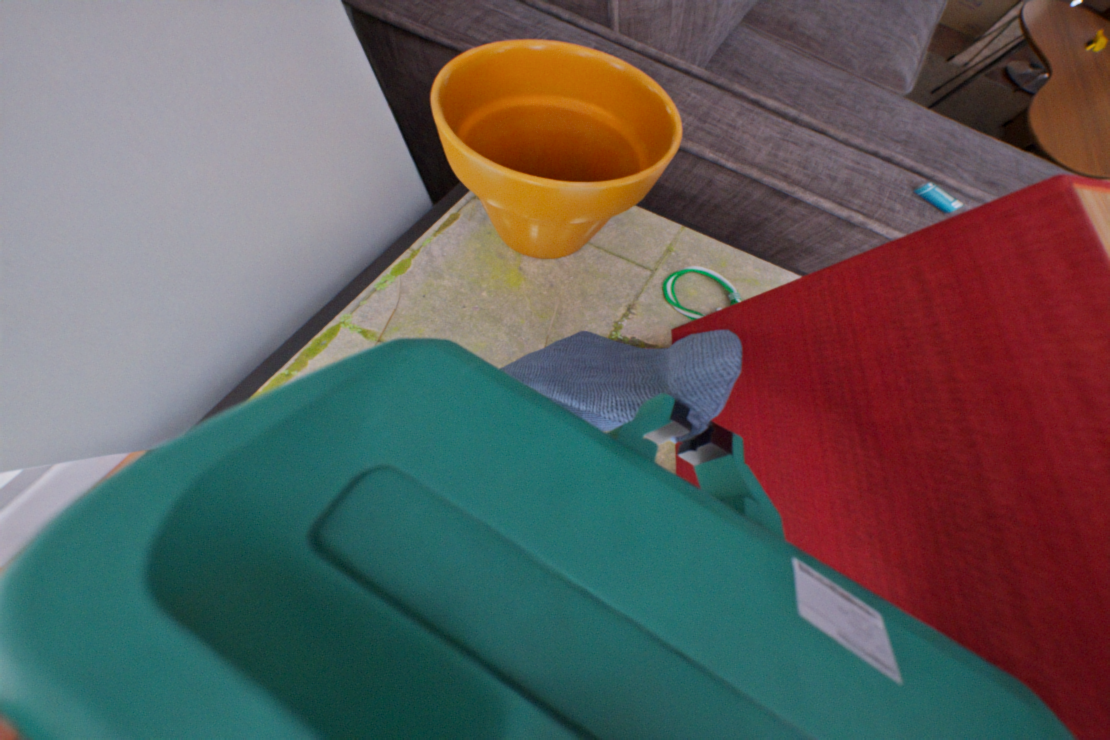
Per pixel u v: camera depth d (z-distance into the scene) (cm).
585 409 15.6
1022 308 8.3
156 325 17.9
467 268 26.9
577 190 15.5
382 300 25.1
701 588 5.8
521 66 18.8
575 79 19.8
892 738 5.2
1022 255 8.4
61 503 64.3
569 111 21.6
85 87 11.2
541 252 26.0
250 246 19.6
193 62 12.9
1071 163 89.2
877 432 11.2
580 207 17.0
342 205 23.5
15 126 10.5
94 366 16.6
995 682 6.8
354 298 24.9
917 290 10.5
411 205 30.1
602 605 5.2
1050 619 7.3
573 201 16.4
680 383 12.7
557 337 26.3
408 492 5.3
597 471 6.9
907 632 6.9
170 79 12.7
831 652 5.9
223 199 16.8
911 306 10.7
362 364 6.4
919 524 9.8
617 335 27.1
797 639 5.8
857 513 11.5
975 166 66.4
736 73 64.6
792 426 14.7
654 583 5.6
